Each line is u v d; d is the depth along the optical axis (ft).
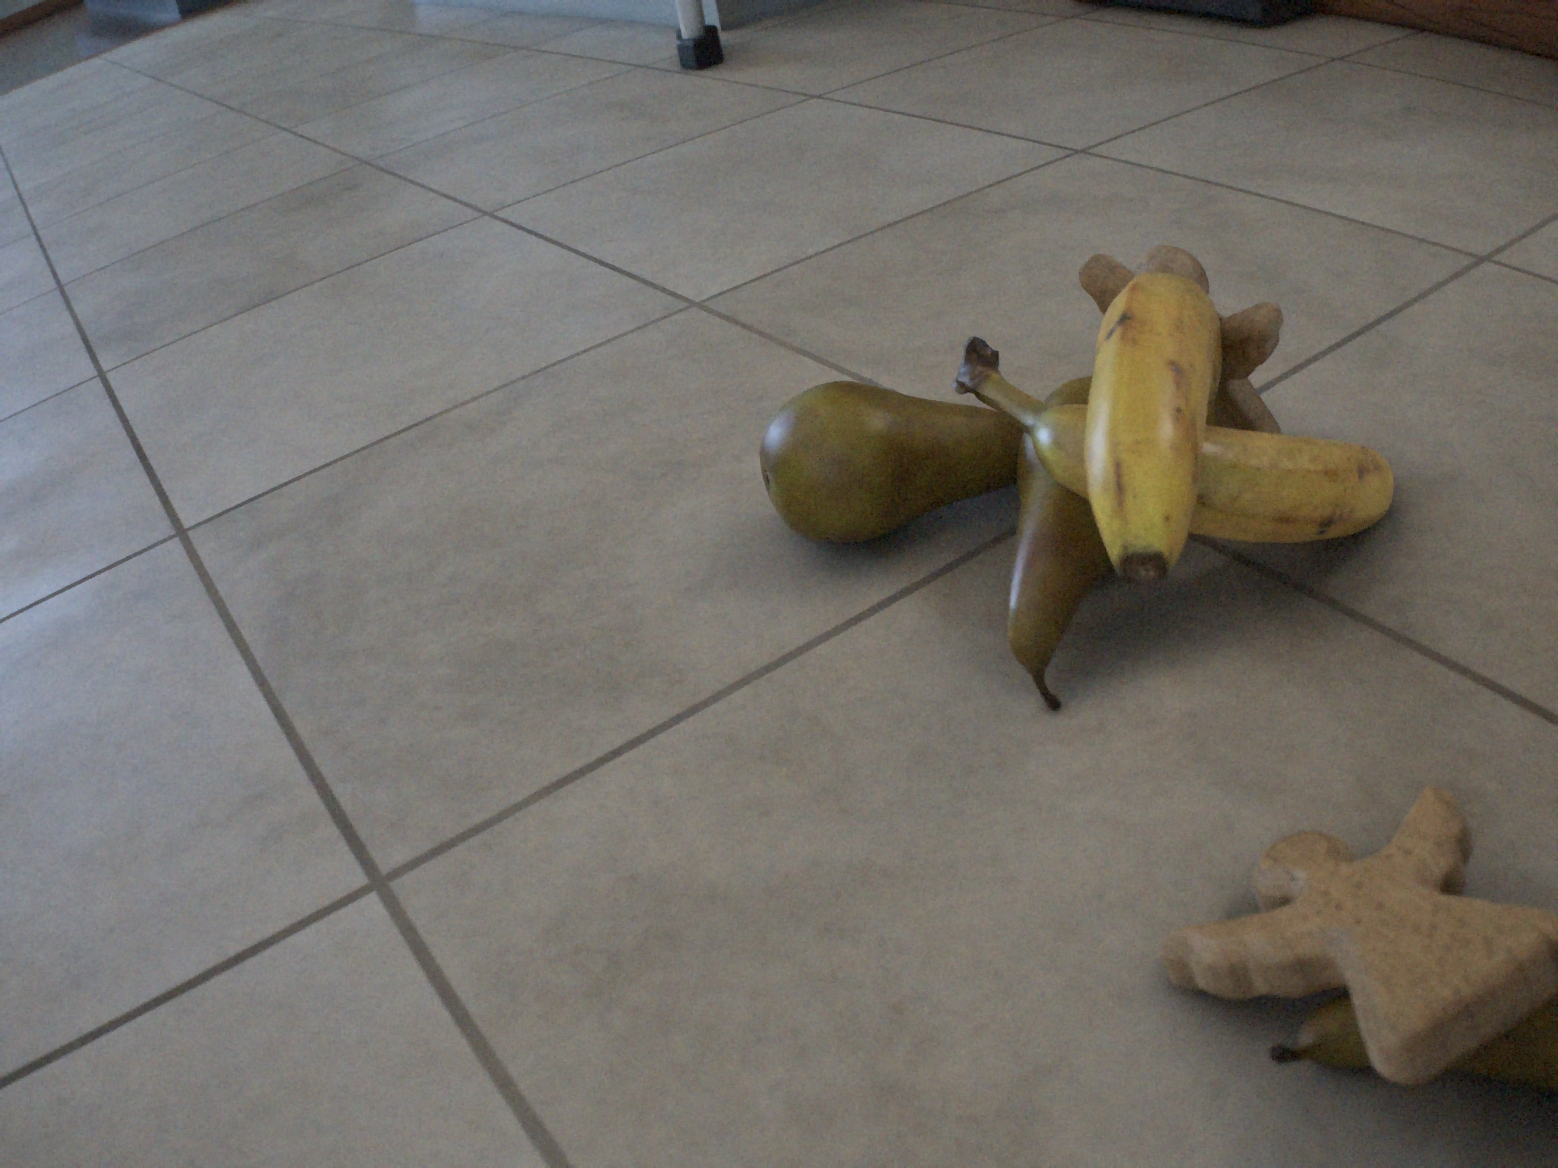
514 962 1.216
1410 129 2.685
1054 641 1.354
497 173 3.503
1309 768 1.235
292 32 7.229
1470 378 1.775
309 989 1.224
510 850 1.344
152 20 10.880
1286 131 2.766
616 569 1.749
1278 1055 0.913
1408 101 2.853
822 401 1.589
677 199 3.008
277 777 1.507
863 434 1.565
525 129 3.870
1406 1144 0.889
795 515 1.604
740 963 1.172
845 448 1.561
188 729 1.618
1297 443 1.368
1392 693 1.294
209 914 1.332
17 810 1.535
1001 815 1.266
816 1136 1.010
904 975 1.129
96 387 2.754
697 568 1.717
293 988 1.228
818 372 2.126
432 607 1.752
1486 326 1.894
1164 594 1.500
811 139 3.231
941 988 1.110
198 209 3.932
